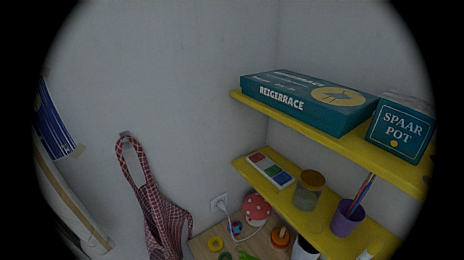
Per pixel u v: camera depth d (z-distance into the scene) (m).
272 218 0.888
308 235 0.443
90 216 0.367
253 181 0.610
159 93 0.443
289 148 0.690
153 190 0.520
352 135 0.327
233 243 0.780
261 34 0.539
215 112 0.570
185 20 0.401
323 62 0.476
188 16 0.400
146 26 0.361
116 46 0.345
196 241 0.785
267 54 0.587
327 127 0.327
